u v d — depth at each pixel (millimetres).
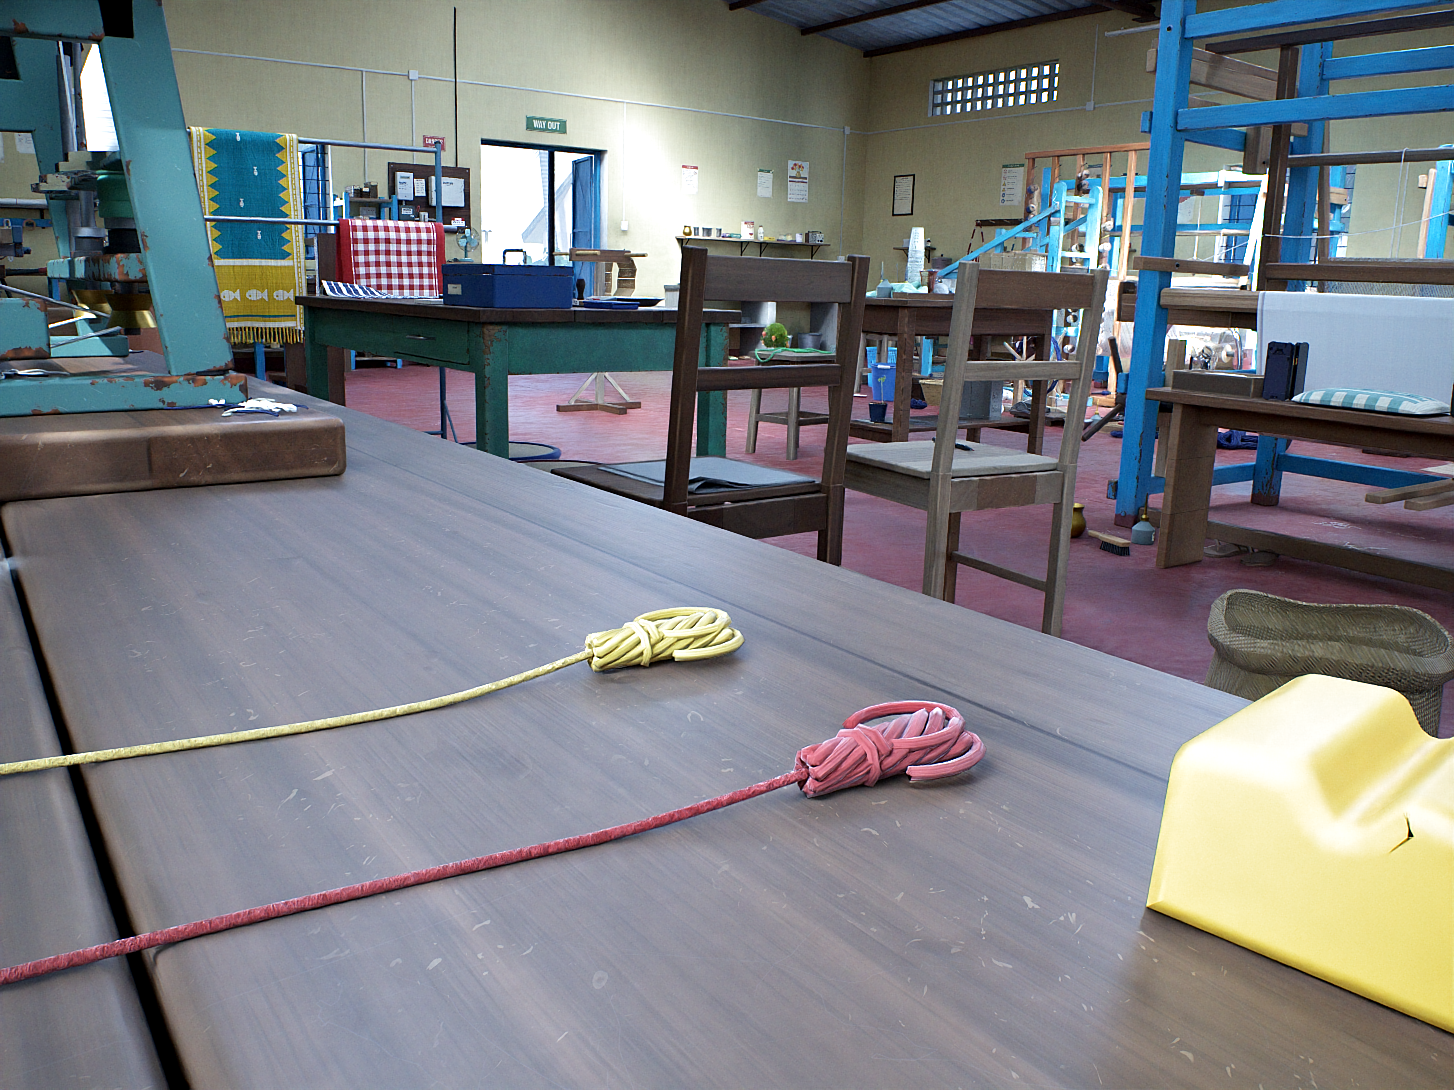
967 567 3448
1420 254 6909
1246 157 4169
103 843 173
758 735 206
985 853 164
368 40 9956
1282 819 132
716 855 162
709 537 365
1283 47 3802
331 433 451
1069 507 2563
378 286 4439
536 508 404
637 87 11586
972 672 243
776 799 180
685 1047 120
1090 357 2465
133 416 442
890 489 2515
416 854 159
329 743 196
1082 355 2463
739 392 8821
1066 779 190
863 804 179
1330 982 131
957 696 228
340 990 128
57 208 719
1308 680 163
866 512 4249
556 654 247
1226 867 138
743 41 12203
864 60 13204
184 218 456
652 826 167
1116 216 9953
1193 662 2603
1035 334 5509
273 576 304
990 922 146
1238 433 6349
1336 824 130
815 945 140
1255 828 135
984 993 131
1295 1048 121
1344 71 4173
